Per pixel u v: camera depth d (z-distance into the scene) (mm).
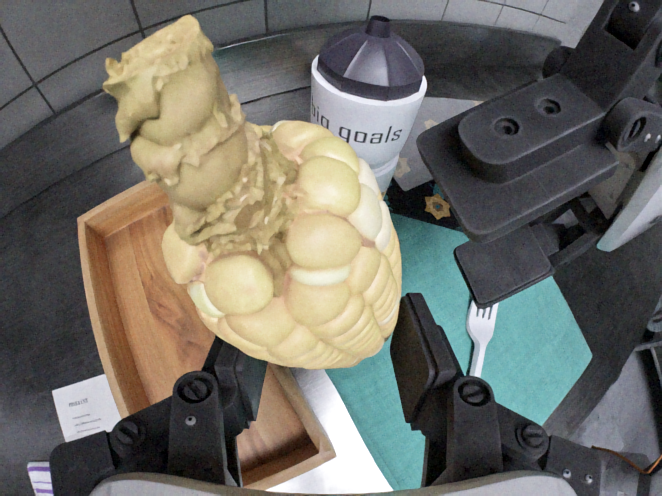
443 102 408
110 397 218
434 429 69
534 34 445
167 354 235
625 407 1019
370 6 324
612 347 276
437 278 298
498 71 504
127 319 243
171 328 245
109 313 224
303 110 384
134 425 51
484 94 453
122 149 339
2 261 252
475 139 52
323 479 212
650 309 305
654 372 1104
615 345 277
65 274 261
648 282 327
